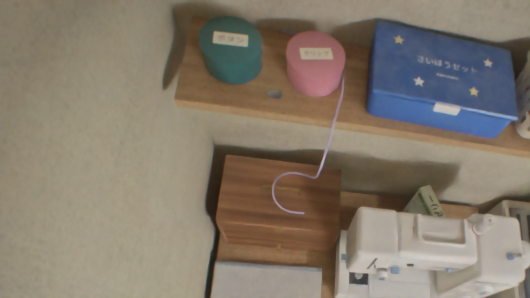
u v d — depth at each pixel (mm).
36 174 293
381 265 756
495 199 1108
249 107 523
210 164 867
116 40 396
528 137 593
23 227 284
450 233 744
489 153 877
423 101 512
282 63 557
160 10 503
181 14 557
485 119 537
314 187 868
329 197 866
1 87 251
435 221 746
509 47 588
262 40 564
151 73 493
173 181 620
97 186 385
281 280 940
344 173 1002
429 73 524
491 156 889
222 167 997
